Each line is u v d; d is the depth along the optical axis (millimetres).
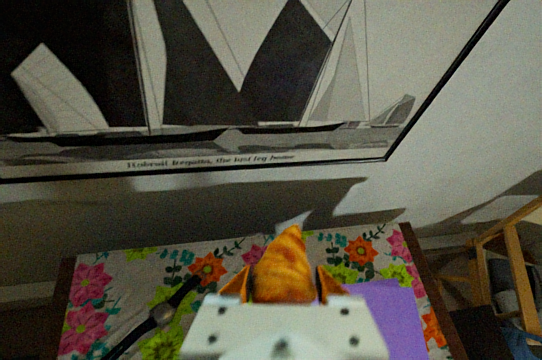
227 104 525
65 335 541
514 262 1024
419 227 1378
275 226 1089
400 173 881
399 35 458
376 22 433
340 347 164
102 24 376
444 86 588
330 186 883
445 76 544
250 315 193
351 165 797
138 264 623
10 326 1260
